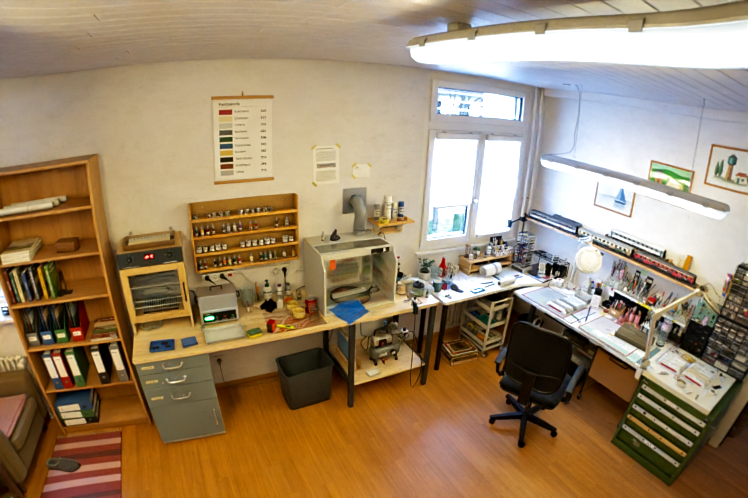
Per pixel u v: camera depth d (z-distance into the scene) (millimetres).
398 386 3414
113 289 2380
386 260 3104
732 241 2251
